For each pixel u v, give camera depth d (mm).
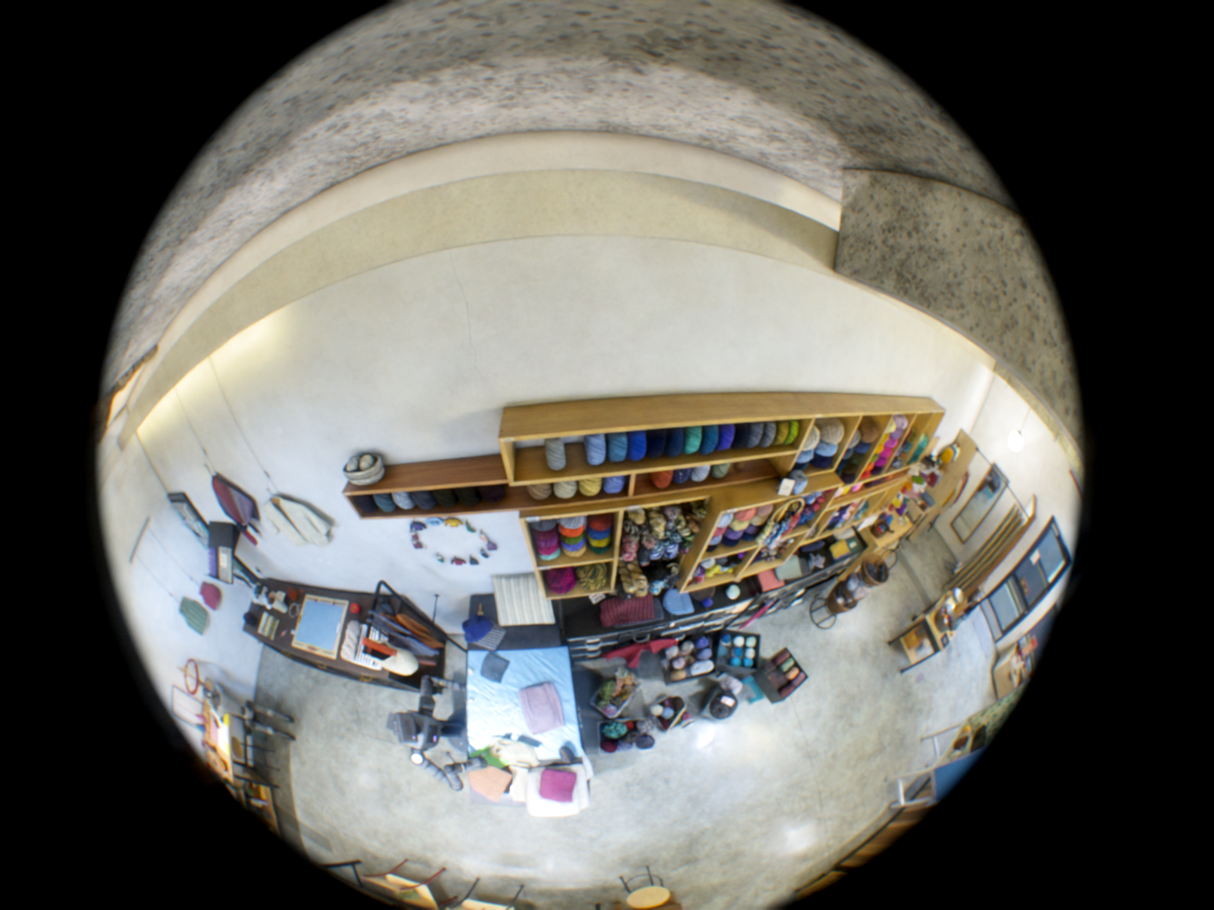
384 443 1070
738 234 512
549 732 1231
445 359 912
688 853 736
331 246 384
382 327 791
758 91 188
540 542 1348
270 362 715
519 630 1759
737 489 1275
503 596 1747
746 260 814
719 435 1108
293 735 1023
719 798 1185
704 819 1031
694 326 964
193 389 569
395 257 451
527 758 1079
